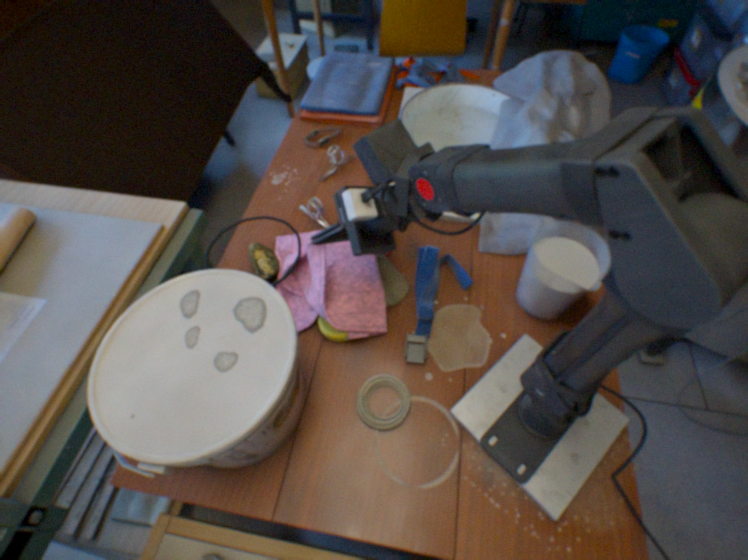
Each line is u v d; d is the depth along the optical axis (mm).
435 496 525
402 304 697
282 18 3240
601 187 249
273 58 2426
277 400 421
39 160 1042
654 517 1202
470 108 997
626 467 541
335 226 581
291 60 2420
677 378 1446
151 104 1367
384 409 592
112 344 458
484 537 498
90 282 696
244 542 573
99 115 1206
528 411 530
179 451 390
